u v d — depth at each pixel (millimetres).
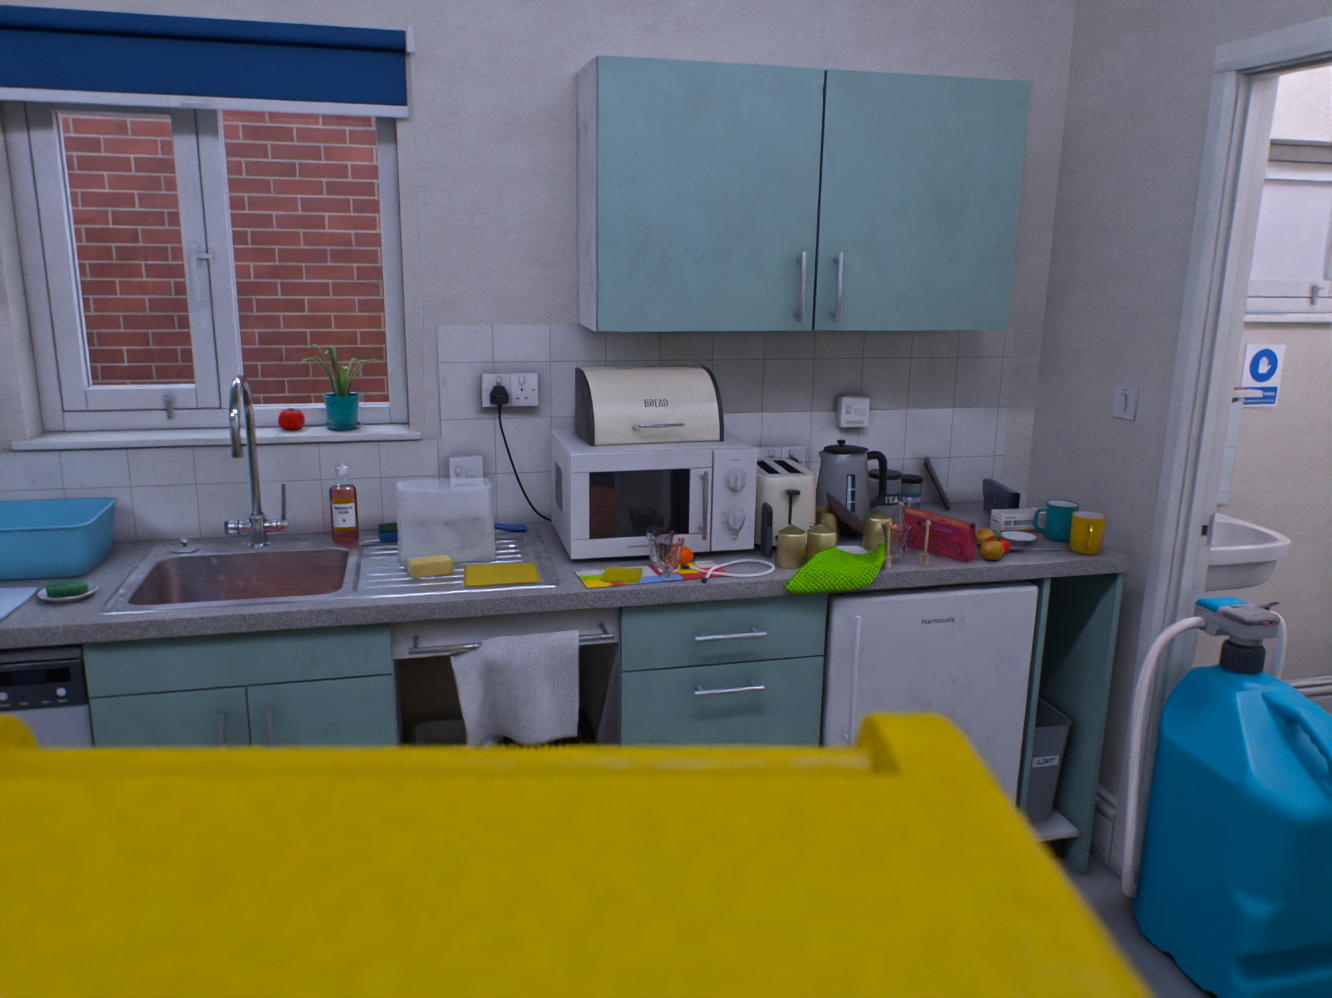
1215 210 2393
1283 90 3090
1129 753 2520
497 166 2605
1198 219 2439
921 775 708
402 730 2795
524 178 2628
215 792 671
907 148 2540
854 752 805
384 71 2475
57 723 2099
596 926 541
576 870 591
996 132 2586
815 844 621
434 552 2436
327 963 509
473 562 2465
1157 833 2494
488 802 664
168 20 2312
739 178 2458
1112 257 2766
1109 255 2778
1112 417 2793
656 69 2354
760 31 2683
